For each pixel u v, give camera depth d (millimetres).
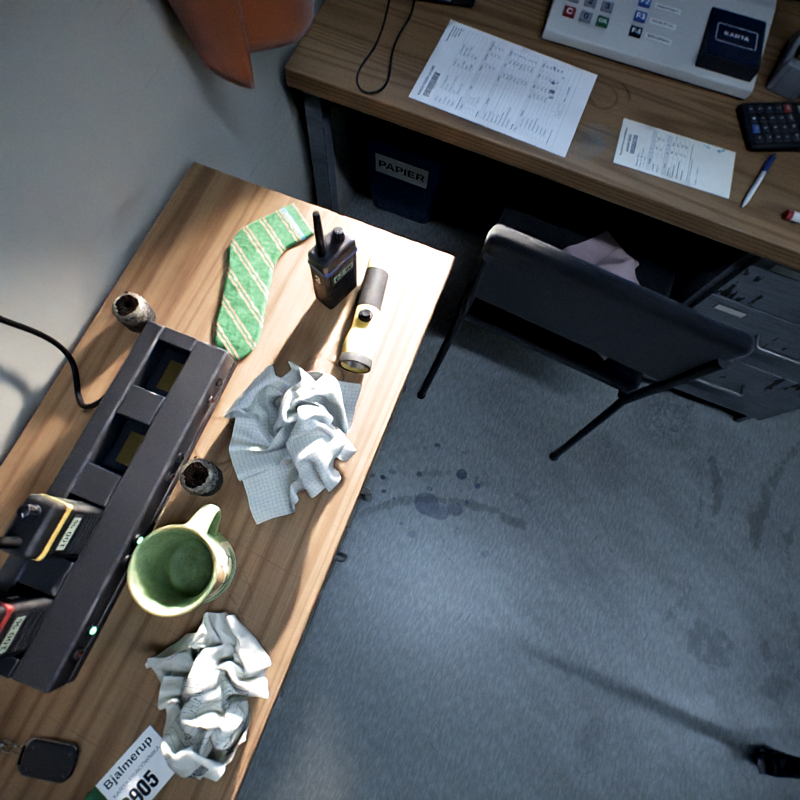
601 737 1273
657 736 1281
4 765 523
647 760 1265
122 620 568
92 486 555
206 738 499
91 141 578
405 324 694
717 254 1058
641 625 1356
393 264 720
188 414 585
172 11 623
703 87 937
